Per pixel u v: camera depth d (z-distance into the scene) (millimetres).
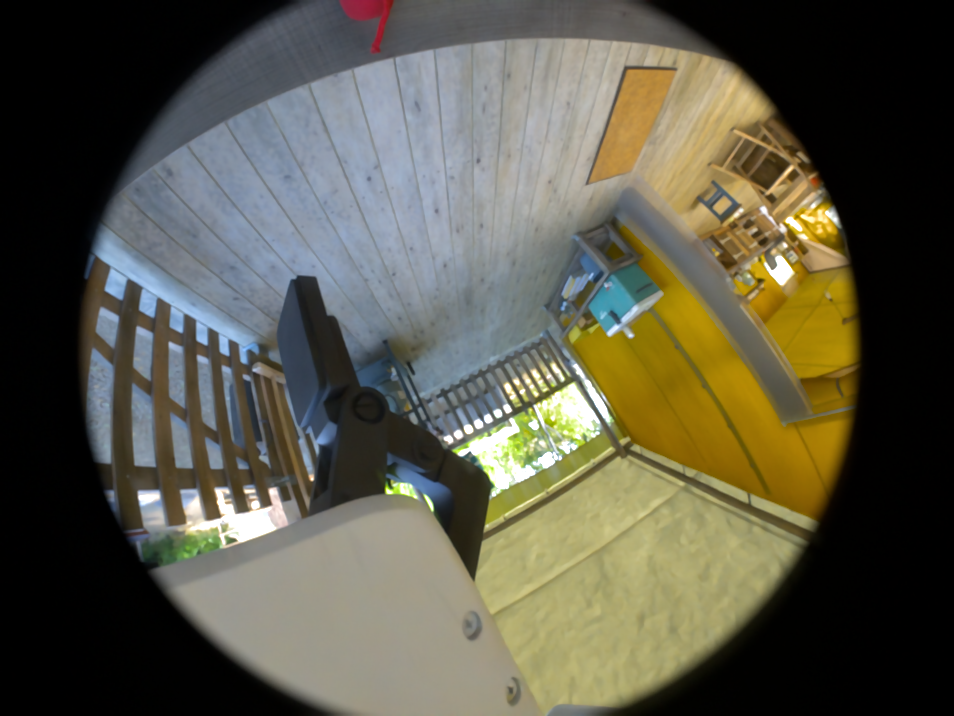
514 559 2757
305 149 747
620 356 2990
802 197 1421
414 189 1113
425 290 1824
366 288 1517
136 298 658
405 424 77
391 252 1378
